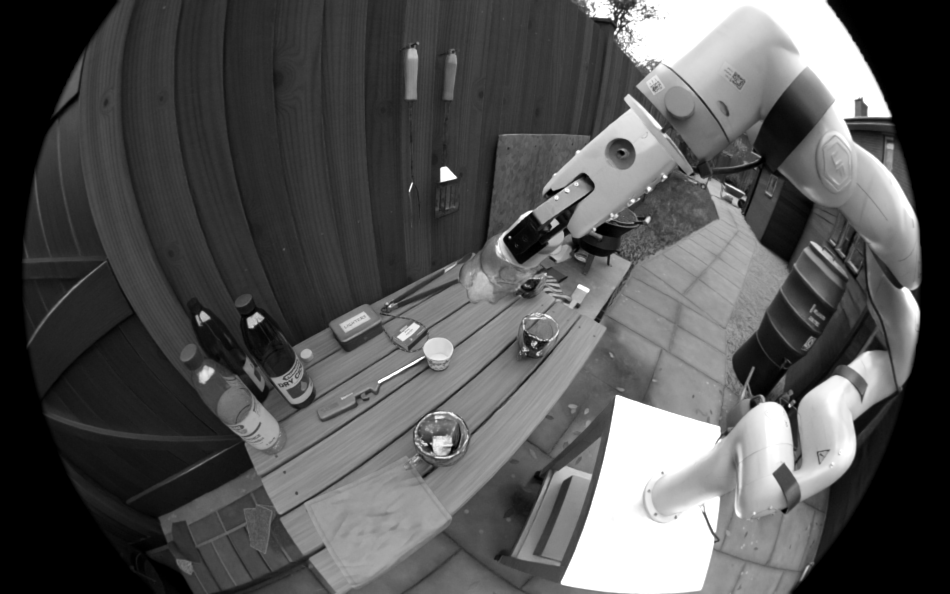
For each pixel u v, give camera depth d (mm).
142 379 313
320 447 420
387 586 547
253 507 575
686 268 2561
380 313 729
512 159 938
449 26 514
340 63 407
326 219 568
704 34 81
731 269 2710
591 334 724
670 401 1274
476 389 572
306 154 463
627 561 256
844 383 87
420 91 575
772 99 69
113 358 231
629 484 389
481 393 565
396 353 632
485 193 961
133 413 277
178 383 414
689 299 2095
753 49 58
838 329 653
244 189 400
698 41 87
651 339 1685
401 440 463
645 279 2297
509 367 625
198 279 380
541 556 538
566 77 969
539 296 844
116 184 158
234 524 478
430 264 915
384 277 800
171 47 132
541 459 1057
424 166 706
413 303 777
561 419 1226
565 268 1405
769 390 1117
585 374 1453
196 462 474
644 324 1808
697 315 1915
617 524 325
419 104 595
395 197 687
